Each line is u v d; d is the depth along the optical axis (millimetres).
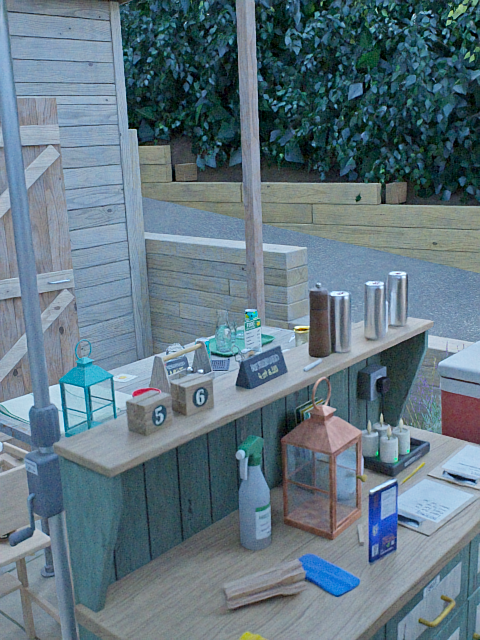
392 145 6493
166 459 1586
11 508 2174
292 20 6853
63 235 4114
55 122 3970
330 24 6157
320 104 6043
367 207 5900
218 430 1700
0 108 1568
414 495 1808
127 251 4753
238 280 4431
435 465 1971
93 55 4350
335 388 2046
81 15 4250
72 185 4369
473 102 6126
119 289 4747
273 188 6294
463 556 1692
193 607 1429
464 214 5520
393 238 5846
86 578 1417
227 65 6822
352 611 1398
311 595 1451
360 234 5982
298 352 1855
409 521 1689
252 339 3186
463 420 2178
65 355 4253
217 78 7179
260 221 3883
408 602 1506
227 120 7005
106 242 4616
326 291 1778
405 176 6259
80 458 1318
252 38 3643
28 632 2715
